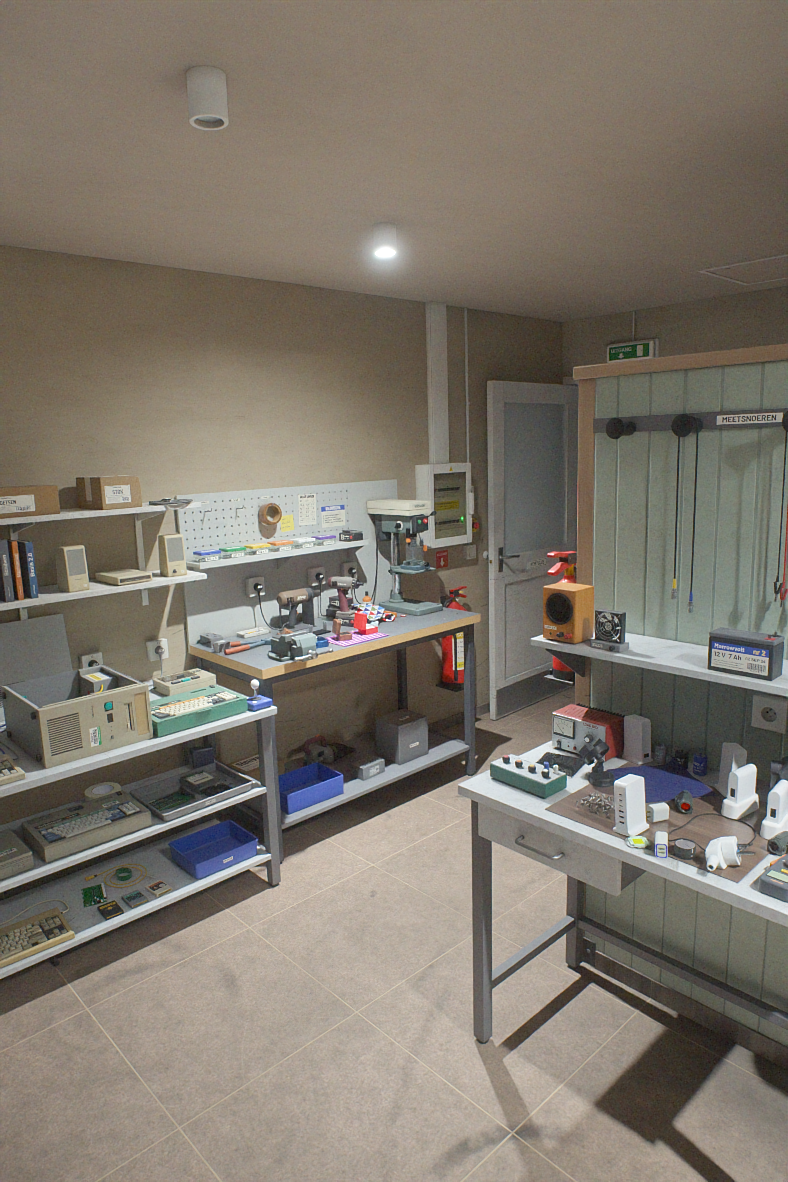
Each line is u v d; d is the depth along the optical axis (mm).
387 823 3506
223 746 3606
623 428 2039
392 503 3851
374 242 2679
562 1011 2296
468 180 2246
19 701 2488
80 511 2803
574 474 5071
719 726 2052
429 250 3046
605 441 2177
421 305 4128
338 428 3846
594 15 1378
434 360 4179
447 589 4532
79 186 2168
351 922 2775
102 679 2744
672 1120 1902
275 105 1707
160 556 3101
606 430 2077
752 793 1829
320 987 2440
